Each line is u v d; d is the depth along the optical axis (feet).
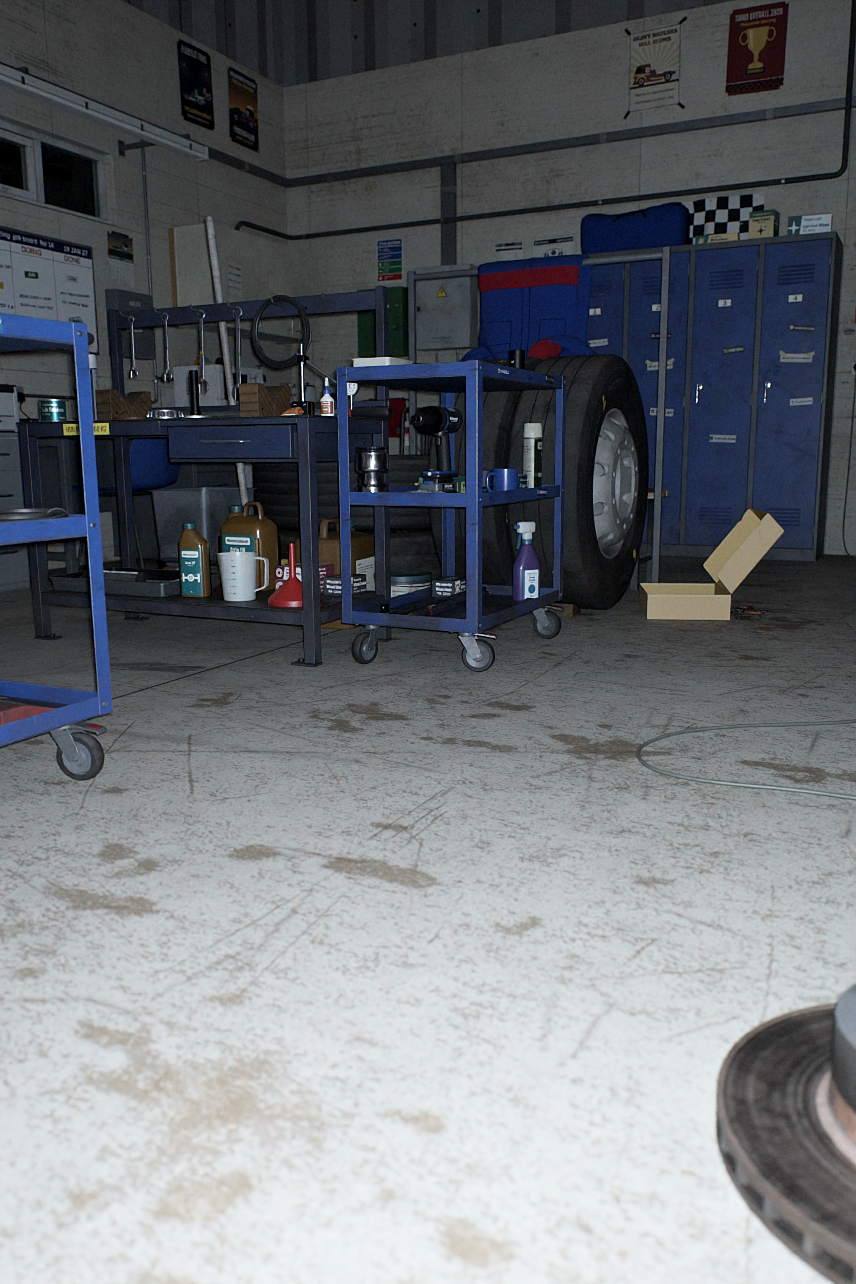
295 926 4.648
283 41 24.231
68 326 6.228
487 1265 2.710
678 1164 3.086
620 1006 3.962
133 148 19.549
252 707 8.624
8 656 10.858
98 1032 3.811
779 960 4.309
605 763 7.021
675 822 5.905
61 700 6.972
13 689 7.163
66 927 4.655
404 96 22.876
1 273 17.372
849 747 7.354
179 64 20.921
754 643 11.281
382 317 10.908
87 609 14.065
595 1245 2.775
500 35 21.847
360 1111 3.344
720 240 19.473
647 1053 3.653
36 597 11.765
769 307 18.913
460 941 4.495
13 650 11.186
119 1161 3.117
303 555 10.047
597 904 4.850
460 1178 3.034
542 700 8.793
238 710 8.528
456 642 11.465
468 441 9.301
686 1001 3.995
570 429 12.074
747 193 20.092
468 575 9.527
